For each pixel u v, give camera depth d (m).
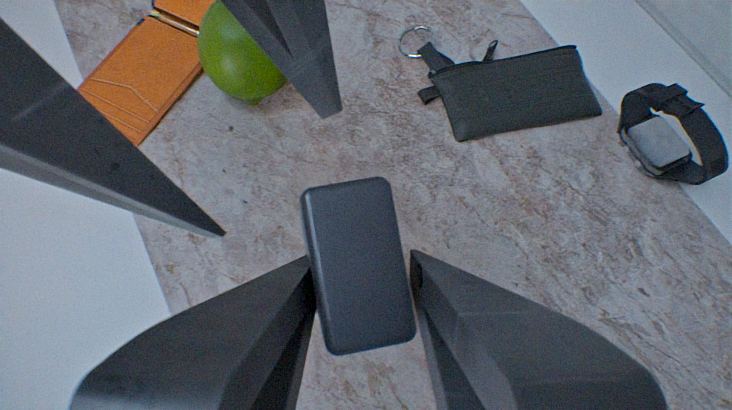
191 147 0.386
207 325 0.091
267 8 0.149
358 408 0.313
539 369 0.075
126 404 0.070
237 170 0.379
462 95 0.397
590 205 0.374
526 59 0.416
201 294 0.339
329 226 0.119
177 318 0.094
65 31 0.430
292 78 0.156
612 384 0.071
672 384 0.323
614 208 0.374
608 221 0.369
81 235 0.357
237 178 0.376
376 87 0.413
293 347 0.121
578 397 0.070
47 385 0.315
